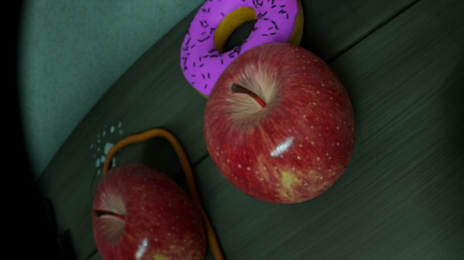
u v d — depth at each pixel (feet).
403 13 0.867
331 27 0.876
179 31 0.968
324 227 0.636
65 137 0.839
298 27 0.800
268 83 0.563
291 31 0.774
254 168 0.494
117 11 0.814
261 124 0.506
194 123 0.790
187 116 0.803
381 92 0.768
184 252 0.497
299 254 0.611
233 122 0.516
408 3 0.884
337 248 0.613
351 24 0.871
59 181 0.741
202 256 0.558
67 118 0.820
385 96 0.762
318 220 0.644
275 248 0.620
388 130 0.723
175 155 0.750
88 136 0.820
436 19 0.845
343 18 0.885
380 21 0.865
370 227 0.628
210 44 0.787
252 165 0.493
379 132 0.723
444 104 0.736
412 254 0.594
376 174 0.680
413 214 0.632
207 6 0.828
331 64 0.821
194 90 0.842
